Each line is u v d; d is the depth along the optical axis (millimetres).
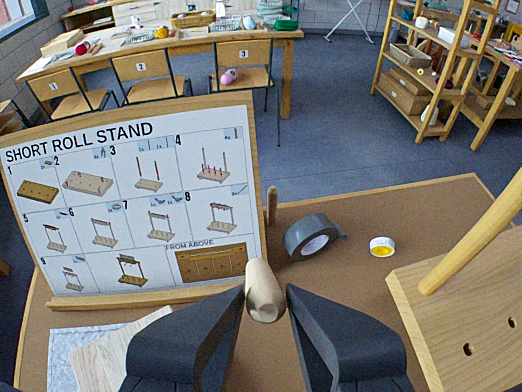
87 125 346
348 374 57
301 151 1957
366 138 2088
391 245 483
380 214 592
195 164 394
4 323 987
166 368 58
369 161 1896
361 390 54
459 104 1818
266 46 1462
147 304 433
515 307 320
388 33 2138
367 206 608
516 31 3170
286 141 2036
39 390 304
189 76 2876
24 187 350
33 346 357
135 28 1935
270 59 1542
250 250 456
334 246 536
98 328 399
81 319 410
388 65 3283
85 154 357
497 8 1224
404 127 2227
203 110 371
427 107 1997
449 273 299
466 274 372
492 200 620
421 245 532
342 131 2144
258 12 1949
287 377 367
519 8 3896
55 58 1446
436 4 3589
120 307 429
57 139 341
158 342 62
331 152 1955
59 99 2683
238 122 385
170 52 1661
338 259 515
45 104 1654
